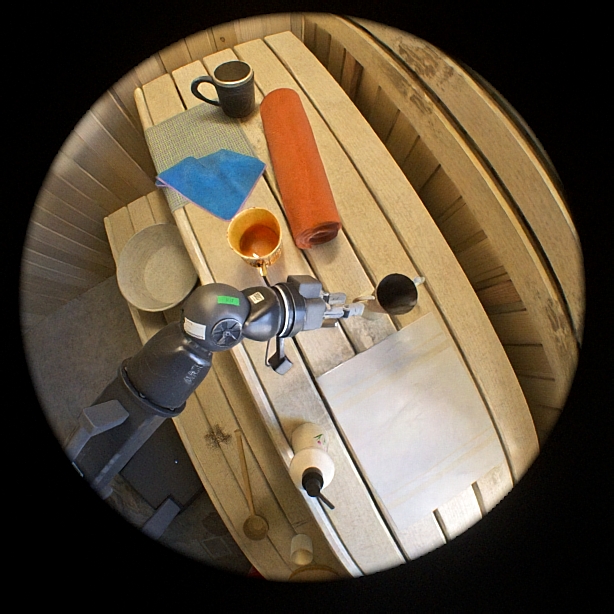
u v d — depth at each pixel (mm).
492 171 400
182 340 232
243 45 639
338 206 548
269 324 260
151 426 236
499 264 474
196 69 622
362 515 445
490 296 510
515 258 386
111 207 1010
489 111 300
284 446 468
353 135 579
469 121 343
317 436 419
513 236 371
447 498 445
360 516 445
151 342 235
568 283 302
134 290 908
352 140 576
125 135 753
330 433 472
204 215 544
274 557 808
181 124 583
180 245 1001
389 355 493
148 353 226
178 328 248
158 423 254
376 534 437
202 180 535
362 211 546
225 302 235
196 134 577
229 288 251
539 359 459
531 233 375
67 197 826
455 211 535
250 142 577
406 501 445
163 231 928
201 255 535
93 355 1417
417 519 439
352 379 484
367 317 505
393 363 490
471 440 463
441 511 443
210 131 578
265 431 891
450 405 477
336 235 491
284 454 466
